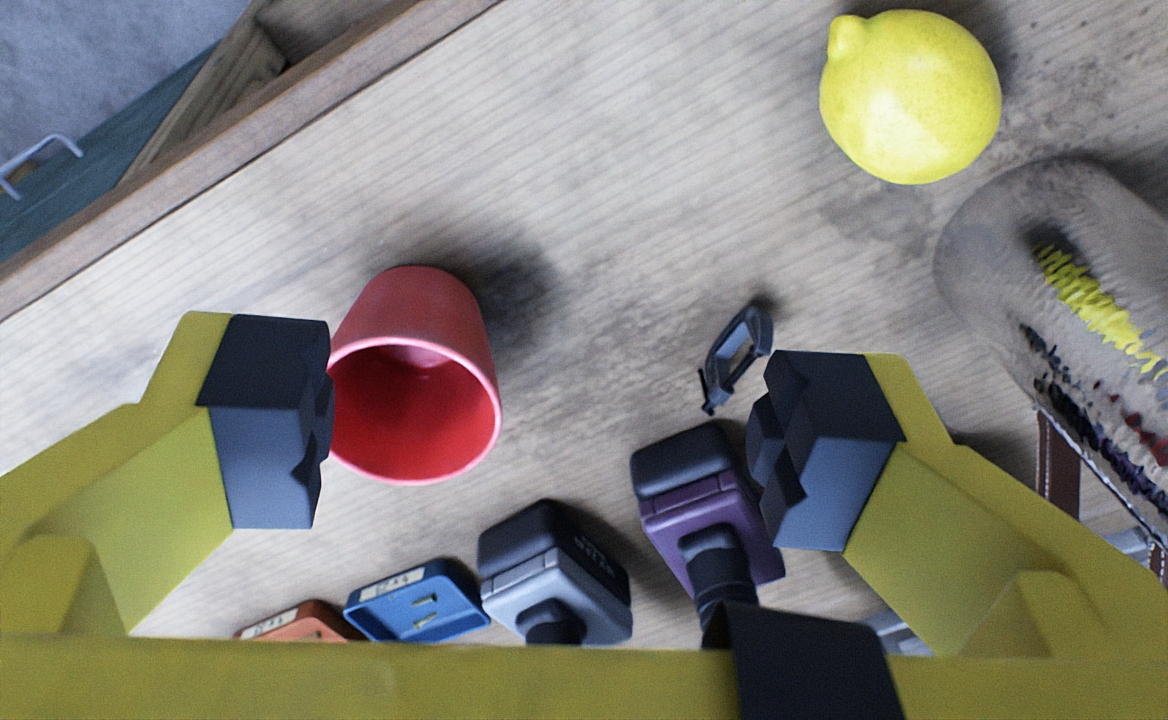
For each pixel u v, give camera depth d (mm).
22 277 517
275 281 526
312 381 93
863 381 96
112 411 79
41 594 63
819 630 58
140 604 83
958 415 624
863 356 99
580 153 480
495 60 445
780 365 100
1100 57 458
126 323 541
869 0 433
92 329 543
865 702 53
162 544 83
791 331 567
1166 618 73
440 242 513
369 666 54
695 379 591
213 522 89
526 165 483
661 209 505
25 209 995
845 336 572
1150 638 71
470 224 506
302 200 492
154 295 529
